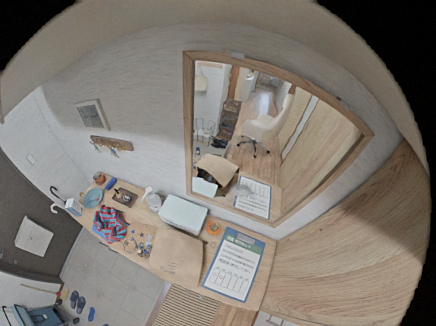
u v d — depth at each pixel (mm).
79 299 1100
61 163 908
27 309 417
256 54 140
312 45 61
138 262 605
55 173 876
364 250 152
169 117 347
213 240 674
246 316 1178
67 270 1267
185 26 118
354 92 81
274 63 140
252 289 558
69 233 1349
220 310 1224
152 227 691
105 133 502
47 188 828
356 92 77
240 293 547
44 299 777
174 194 735
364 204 186
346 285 166
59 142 783
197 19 92
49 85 258
